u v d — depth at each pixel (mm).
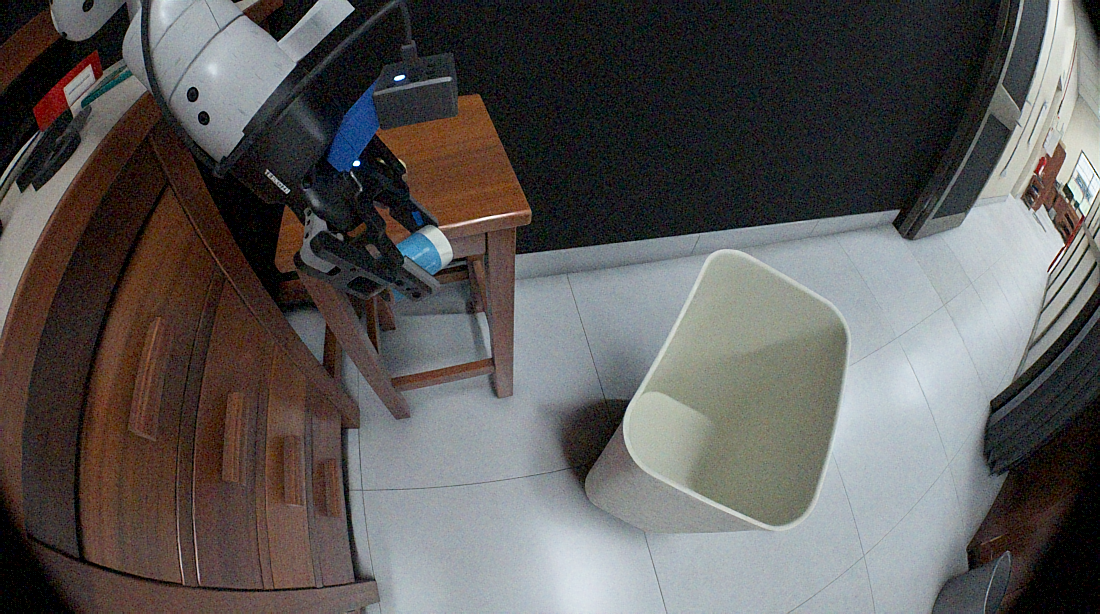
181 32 113
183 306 293
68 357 113
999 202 2165
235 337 395
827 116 922
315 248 183
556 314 1095
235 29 139
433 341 1013
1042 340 715
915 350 1008
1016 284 1292
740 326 675
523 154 859
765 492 459
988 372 878
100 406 136
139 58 105
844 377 445
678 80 783
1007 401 656
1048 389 340
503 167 533
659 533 661
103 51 344
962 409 796
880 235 1437
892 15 654
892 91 871
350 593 449
